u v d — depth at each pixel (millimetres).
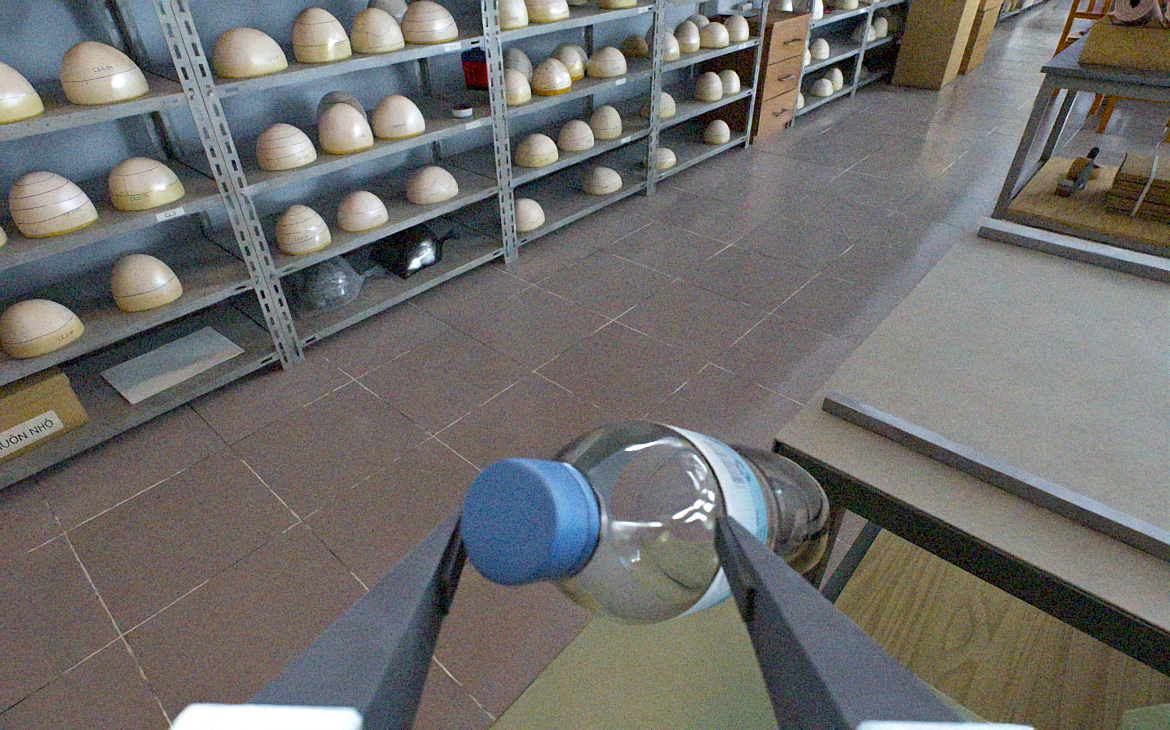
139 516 1662
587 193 3216
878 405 789
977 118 4435
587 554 149
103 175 2040
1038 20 7740
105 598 1465
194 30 1608
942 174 3565
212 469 1797
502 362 2189
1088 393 799
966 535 632
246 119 2292
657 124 3228
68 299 1882
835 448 729
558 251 2877
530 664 1317
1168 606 560
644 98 3659
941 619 1121
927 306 975
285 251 2086
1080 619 589
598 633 450
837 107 4740
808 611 121
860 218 3103
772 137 4180
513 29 2360
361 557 1543
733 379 2085
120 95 1571
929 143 4013
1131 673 1037
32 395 1705
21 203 1536
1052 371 837
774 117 4086
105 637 1386
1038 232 1179
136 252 2193
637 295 2541
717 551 167
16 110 1436
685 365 2152
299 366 2194
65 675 1319
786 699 117
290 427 1936
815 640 112
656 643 443
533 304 2501
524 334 2328
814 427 758
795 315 2395
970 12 4892
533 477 143
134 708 1261
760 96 3878
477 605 1431
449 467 1784
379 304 2362
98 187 1867
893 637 1096
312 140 2202
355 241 2186
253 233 1913
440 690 1277
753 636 139
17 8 1750
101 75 1534
